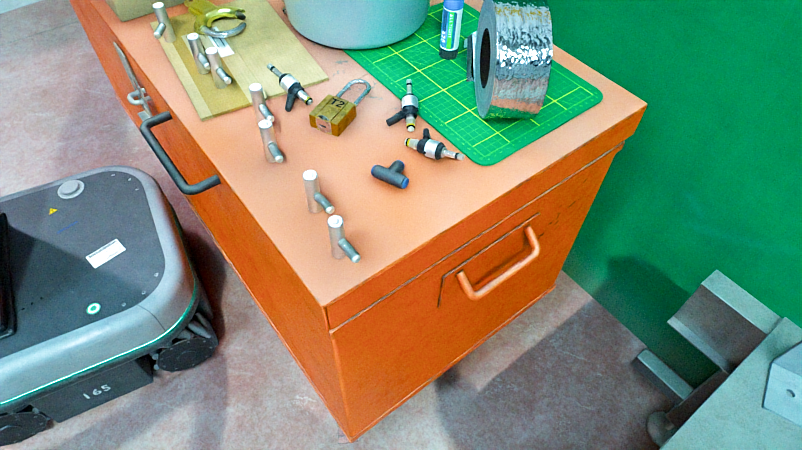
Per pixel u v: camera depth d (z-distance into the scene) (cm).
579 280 119.7
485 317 87.1
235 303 115.7
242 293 117.3
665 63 78.0
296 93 64.7
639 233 98.2
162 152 62.5
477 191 57.2
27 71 164.4
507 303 90.0
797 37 63.0
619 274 108.0
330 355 61.7
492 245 66.5
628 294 108.7
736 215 80.5
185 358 101.5
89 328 84.5
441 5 80.1
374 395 77.1
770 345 68.0
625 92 68.5
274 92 66.1
